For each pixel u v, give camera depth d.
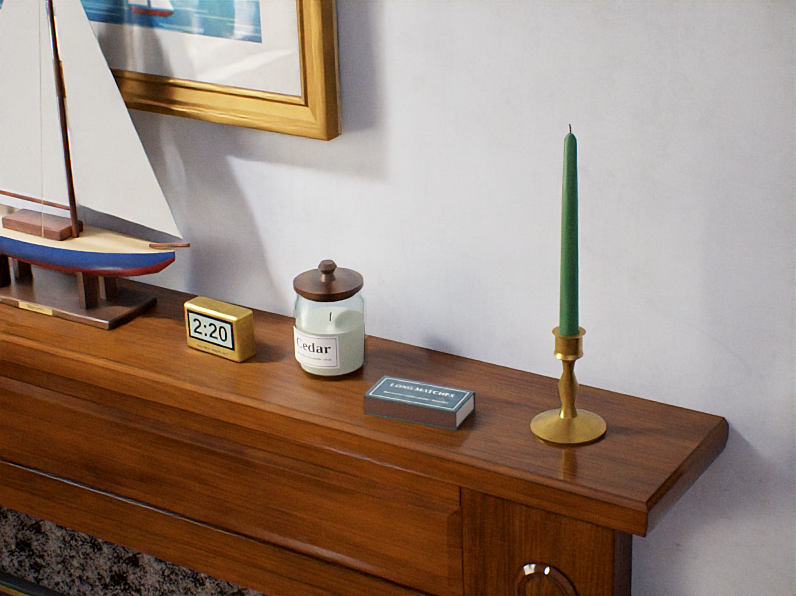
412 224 2.034
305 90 2.011
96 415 2.421
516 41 1.868
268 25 2.019
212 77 2.095
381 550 2.207
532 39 1.857
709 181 1.799
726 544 1.947
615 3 1.787
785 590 1.925
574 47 1.832
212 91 2.090
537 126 1.892
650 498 1.727
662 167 1.824
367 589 2.243
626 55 1.801
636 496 1.730
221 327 2.058
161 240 2.272
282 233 2.151
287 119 2.035
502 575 2.075
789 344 1.815
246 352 2.066
